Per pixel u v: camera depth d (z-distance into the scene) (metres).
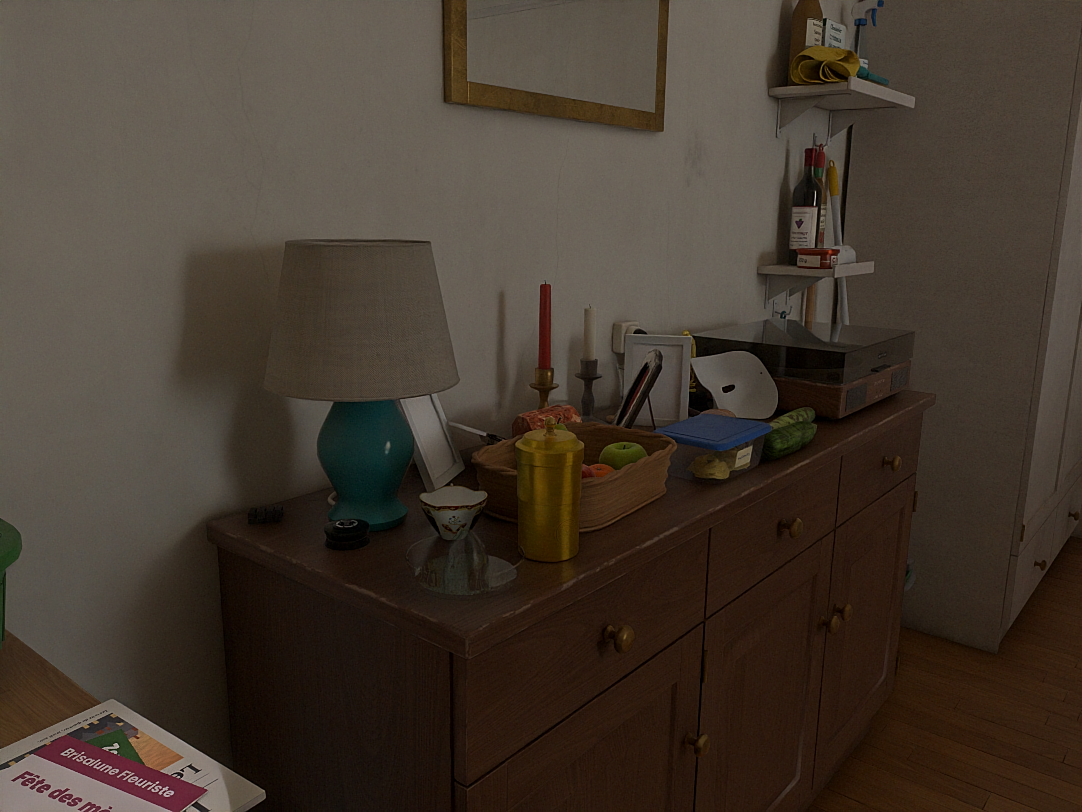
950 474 2.570
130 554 1.075
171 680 1.143
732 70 2.034
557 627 0.986
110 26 0.968
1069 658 2.550
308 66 1.168
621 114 1.694
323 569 0.984
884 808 1.897
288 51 1.142
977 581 2.569
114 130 0.987
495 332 1.532
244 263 1.137
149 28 1.001
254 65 1.107
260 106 1.122
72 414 0.997
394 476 1.095
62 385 0.984
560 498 0.993
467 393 1.499
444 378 1.055
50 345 0.968
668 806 1.283
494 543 1.066
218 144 1.086
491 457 1.228
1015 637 2.672
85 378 1.003
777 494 1.415
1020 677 2.441
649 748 1.203
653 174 1.843
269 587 1.080
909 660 2.527
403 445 1.091
